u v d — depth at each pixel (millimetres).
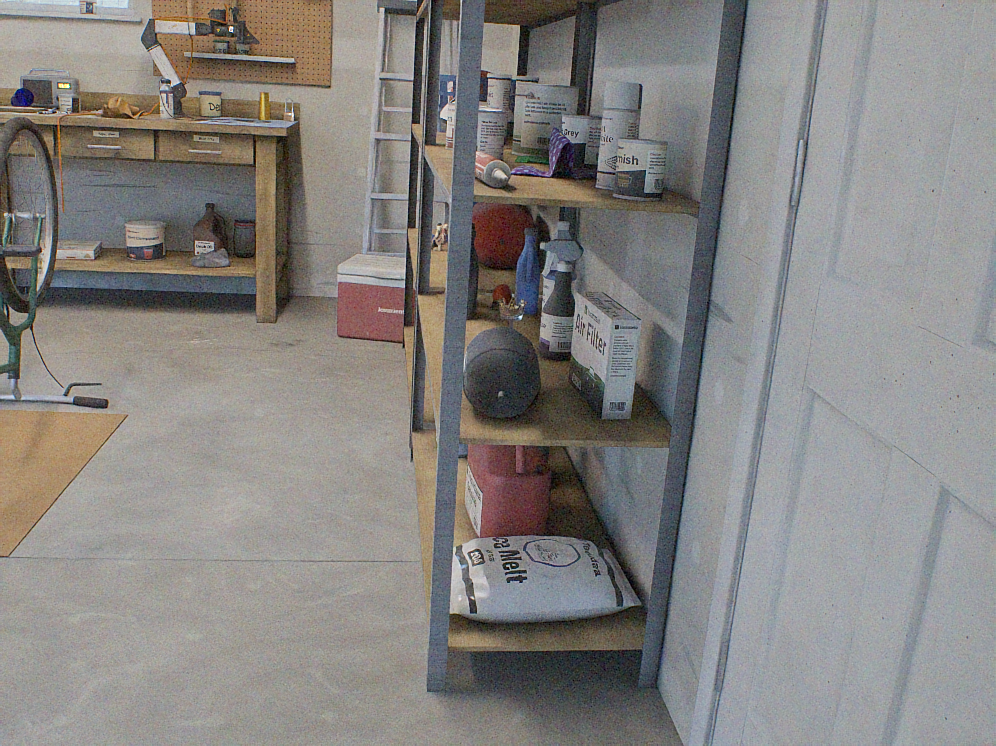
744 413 1464
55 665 1829
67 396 3296
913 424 1027
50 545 2282
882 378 1094
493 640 1853
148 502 2548
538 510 2194
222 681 1826
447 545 1753
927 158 1021
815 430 1273
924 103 1025
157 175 4751
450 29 4712
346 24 4646
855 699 1128
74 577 2150
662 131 1989
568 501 2505
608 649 1868
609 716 1807
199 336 4140
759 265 1462
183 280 4923
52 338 3961
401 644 1993
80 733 1648
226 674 1848
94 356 3761
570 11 2942
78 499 2533
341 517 2547
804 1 1285
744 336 1515
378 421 3275
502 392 1739
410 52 4722
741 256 1536
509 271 3237
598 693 1875
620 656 2005
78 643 1906
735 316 1556
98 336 4035
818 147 1271
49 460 2754
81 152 4105
